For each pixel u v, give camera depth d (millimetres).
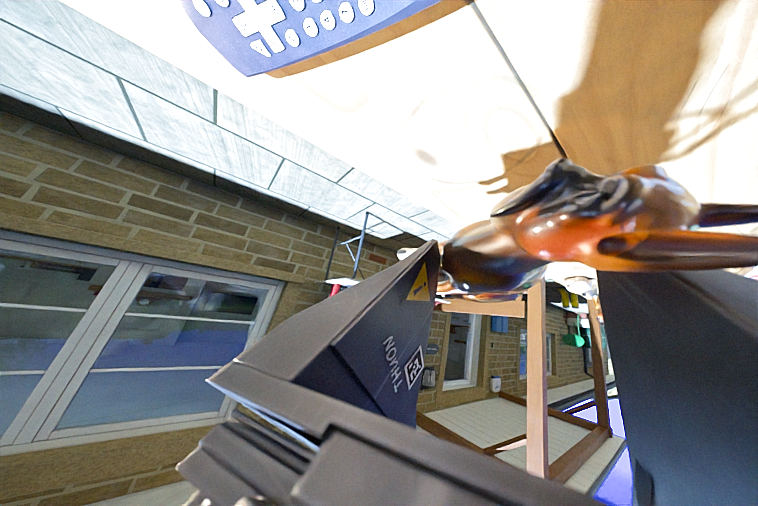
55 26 690
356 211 1696
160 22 139
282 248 1824
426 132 195
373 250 2390
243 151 1168
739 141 166
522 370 6712
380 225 1899
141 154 1318
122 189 1316
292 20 116
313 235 2000
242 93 181
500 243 61
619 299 58
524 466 1762
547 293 3923
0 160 1079
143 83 847
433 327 2806
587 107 156
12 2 642
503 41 127
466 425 2352
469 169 234
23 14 669
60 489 1059
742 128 157
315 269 1971
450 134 194
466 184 259
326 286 2012
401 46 135
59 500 1054
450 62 140
